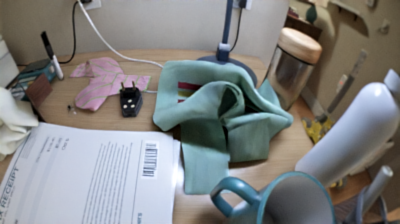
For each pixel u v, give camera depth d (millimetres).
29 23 398
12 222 132
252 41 416
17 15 365
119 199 171
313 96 1237
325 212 71
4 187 165
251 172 194
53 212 153
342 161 97
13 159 202
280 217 128
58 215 152
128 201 170
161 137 231
